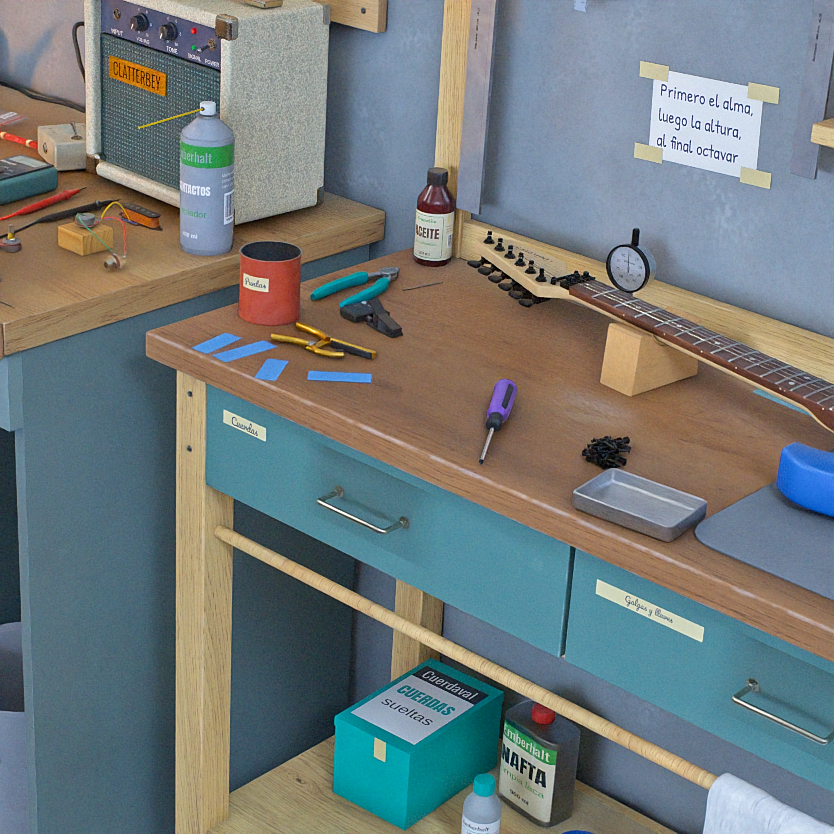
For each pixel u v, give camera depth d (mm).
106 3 2496
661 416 2035
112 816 2540
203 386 2177
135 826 2583
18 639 2752
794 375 1972
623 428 2001
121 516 2372
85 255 2333
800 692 1721
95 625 2399
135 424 2339
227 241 2362
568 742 2441
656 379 2097
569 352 2185
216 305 2380
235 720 2674
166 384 2358
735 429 2014
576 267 2333
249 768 2734
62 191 2555
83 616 2377
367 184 2566
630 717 2511
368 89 2516
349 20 2477
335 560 2731
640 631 1831
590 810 2526
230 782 2711
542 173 2357
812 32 1999
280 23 2365
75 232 2330
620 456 1925
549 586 1896
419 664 2609
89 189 2569
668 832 2491
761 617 1689
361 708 2502
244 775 2730
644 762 2516
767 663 1737
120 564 2398
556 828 2486
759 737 1767
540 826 2488
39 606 2314
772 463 1942
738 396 2096
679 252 2250
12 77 3032
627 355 2072
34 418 2211
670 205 2240
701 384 2121
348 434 1989
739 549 1760
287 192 2470
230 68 2332
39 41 2960
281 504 2141
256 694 2691
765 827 1806
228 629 2345
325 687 2811
